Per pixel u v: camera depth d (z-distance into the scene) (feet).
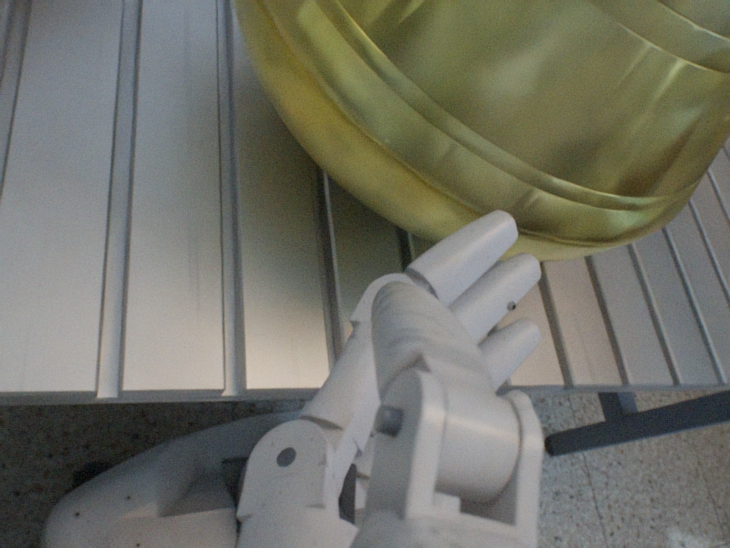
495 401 0.194
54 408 2.751
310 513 0.297
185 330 0.850
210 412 3.073
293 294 0.958
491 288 0.482
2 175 0.827
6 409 2.661
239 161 1.021
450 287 0.429
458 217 0.774
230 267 0.970
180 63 1.052
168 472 1.753
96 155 0.902
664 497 4.322
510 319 1.162
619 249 1.433
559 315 1.232
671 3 0.609
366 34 0.669
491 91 0.660
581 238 0.803
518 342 0.519
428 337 0.219
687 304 1.467
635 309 1.361
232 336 0.921
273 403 3.251
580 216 0.772
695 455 4.674
